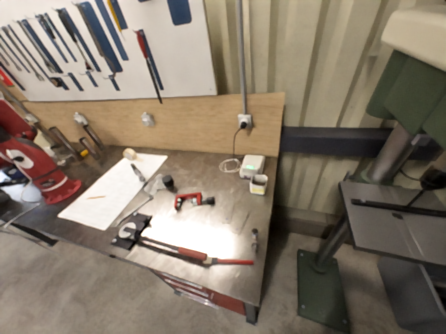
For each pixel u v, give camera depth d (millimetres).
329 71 819
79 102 1291
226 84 993
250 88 970
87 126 1308
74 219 936
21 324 1398
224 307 1154
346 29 704
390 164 606
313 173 1230
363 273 1318
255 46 829
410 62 483
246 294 576
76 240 835
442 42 352
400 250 486
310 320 1164
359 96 872
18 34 1031
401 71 517
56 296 1512
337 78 817
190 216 845
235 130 1041
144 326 1265
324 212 1470
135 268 1584
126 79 1009
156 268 681
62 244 1898
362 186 661
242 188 934
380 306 1175
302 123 1039
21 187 1240
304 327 1144
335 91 855
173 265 680
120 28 797
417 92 443
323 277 1289
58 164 1367
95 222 900
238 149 1134
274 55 858
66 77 1141
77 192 1110
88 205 1002
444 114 364
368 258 1386
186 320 1254
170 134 1229
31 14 923
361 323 1127
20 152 903
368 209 588
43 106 1457
